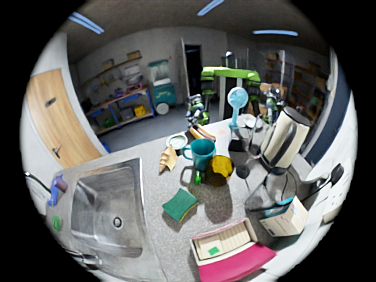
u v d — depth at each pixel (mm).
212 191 270
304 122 141
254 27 1121
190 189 284
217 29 1884
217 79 2930
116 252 91
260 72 3045
